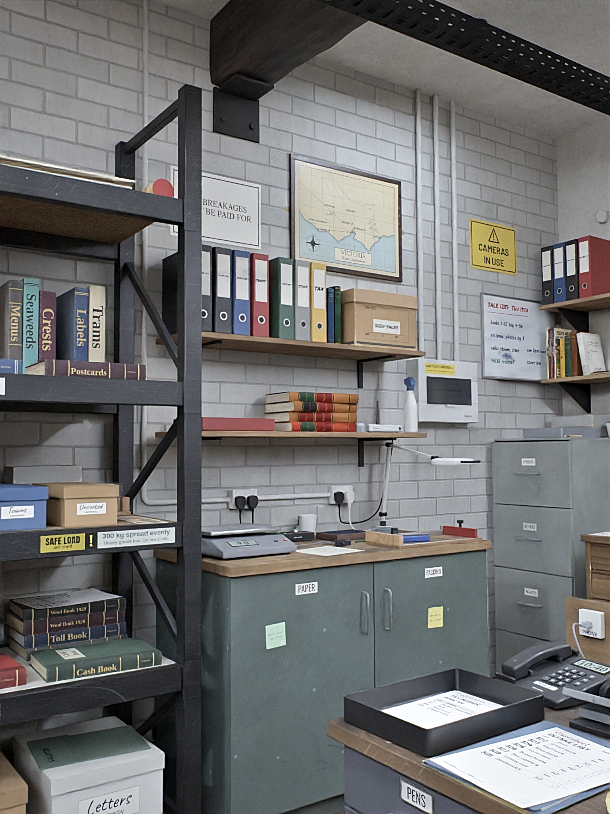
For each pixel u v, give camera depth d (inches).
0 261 106.93
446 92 153.76
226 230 127.19
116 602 101.96
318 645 104.76
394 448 145.65
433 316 152.95
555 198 176.27
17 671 85.10
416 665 114.45
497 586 155.47
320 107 139.53
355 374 141.21
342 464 138.58
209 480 123.49
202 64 126.29
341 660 106.80
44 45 111.78
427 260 152.74
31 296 97.07
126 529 89.63
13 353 95.54
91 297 101.54
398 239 148.07
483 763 50.64
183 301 95.31
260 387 129.66
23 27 110.20
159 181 96.01
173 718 109.95
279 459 131.11
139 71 119.96
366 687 109.03
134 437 116.72
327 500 136.35
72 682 86.30
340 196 140.62
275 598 101.28
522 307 167.22
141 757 90.93
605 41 134.84
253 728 98.54
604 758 51.36
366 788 57.38
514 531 152.30
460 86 151.25
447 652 118.09
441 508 151.75
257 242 130.47
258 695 99.17
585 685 63.58
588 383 166.88
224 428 113.45
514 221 167.93
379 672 110.47
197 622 93.97
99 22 116.66
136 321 117.77
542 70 116.57
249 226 129.72
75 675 87.81
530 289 169.88
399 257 147.87
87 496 89.71
